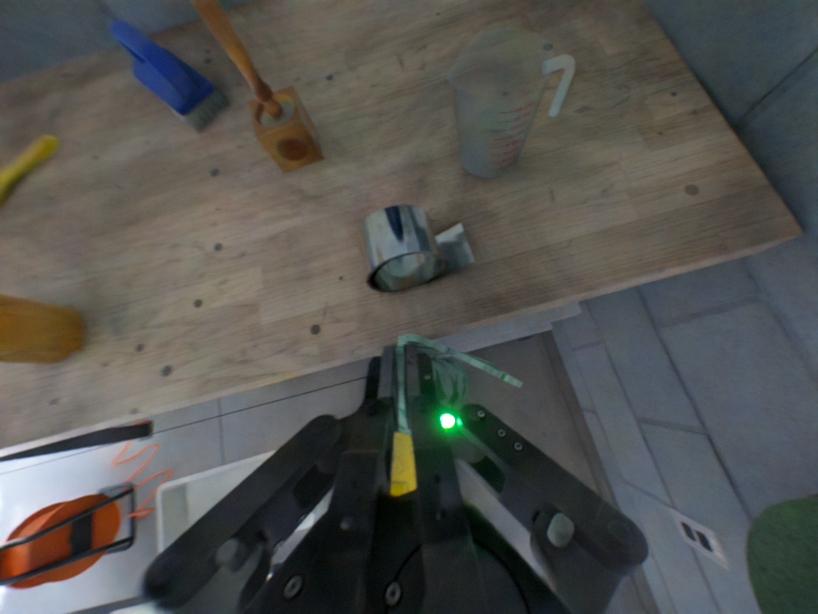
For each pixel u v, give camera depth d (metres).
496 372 0.170
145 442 1.254
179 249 0.380
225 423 1.234
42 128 0.471
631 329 0.634
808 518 0.286
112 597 1.117
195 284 0.364
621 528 0.070
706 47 0.357
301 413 1.207
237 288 0.356
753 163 0.319
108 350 0.355
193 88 0.394
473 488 1.066
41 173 0.446
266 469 0.090
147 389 0.336
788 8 0.282
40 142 0.446
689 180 0.323
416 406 0.108
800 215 0.314
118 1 0.459
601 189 0.332
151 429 1.260
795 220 0.319
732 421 0.457
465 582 0.059
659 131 0.342
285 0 0.480
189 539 0.074
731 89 0.344
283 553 1.086
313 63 0.436
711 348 0.459
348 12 0.455
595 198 0.330
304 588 0.059
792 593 0.323
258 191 0.389
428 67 0.408
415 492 0.083
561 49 0.388
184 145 0.425
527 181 0.346
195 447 1.224
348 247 0.352
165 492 1.102
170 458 1.224
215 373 0.331
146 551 1.144
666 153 0.334
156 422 1.271
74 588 1.141
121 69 0.485
